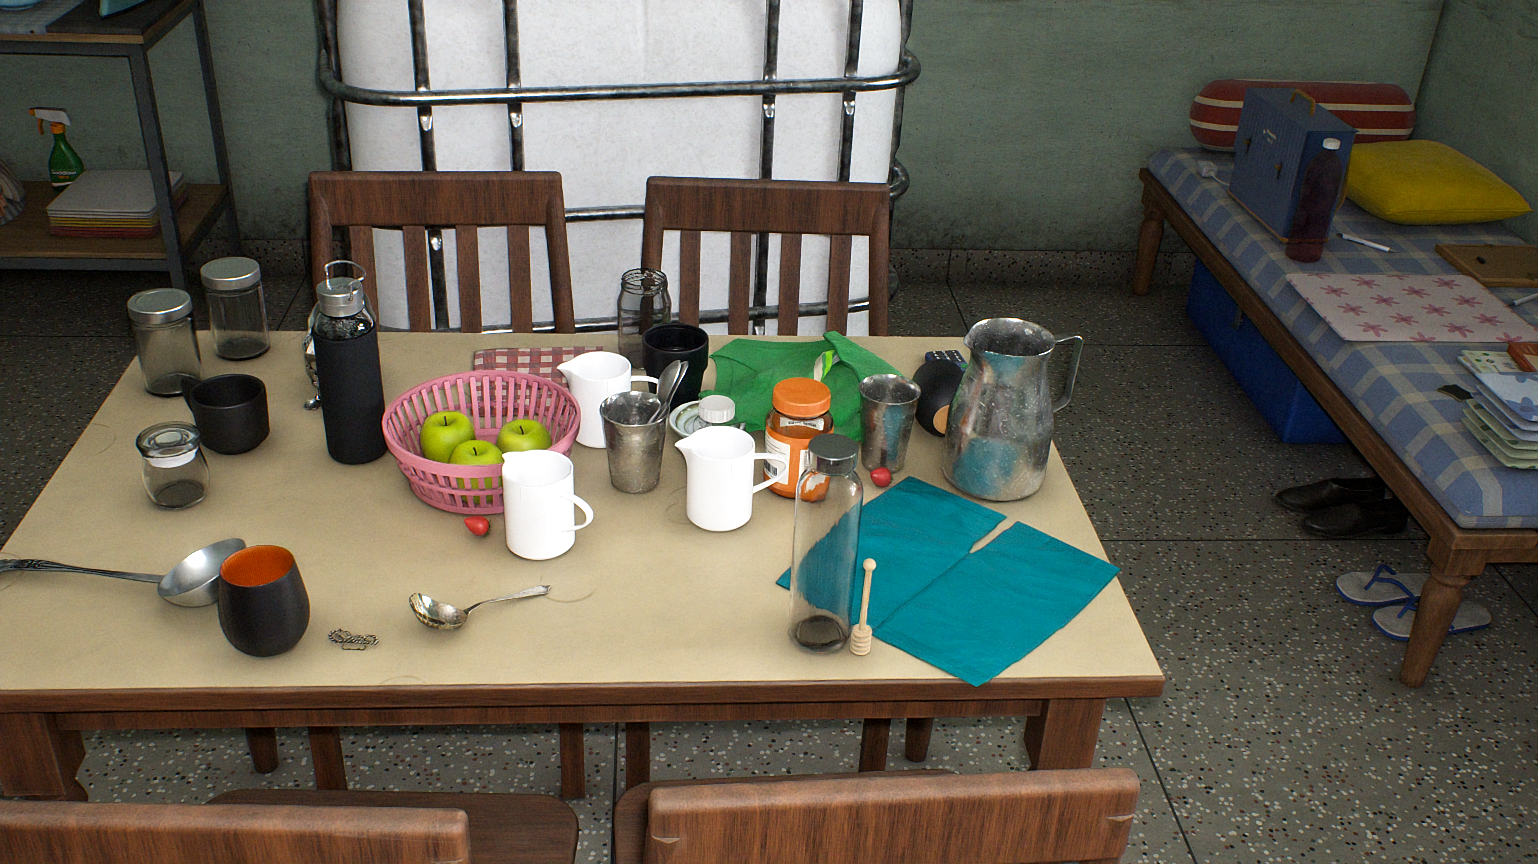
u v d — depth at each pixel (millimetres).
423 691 1324
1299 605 2748
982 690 1373
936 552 1545
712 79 2342
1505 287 3027
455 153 2297
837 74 2393
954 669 1374
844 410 1761
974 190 3887
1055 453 1746
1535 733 2455
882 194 2172
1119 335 3762
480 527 1520
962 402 1616
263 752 2209
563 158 2347
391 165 2295
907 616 1441
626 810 1612
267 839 1001
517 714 1425
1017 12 3644
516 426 1626
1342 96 3626
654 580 1481
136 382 1795
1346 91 3635
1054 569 1527
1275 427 3330
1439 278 3037
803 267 2564
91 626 1375
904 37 2512
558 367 1685
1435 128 3747
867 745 2166
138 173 3551
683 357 1733
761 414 1741
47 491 1573
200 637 1368
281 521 1543
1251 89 3303
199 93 3601
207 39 3508
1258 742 2403
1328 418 3265
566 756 2167
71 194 3410
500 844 1560
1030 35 3677
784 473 1564
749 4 2308
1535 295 2972
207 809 1005
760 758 2315
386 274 2405
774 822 1047
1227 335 3610
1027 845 1090
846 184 2169
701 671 1358
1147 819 2235
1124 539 2920
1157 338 3757
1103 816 1082
